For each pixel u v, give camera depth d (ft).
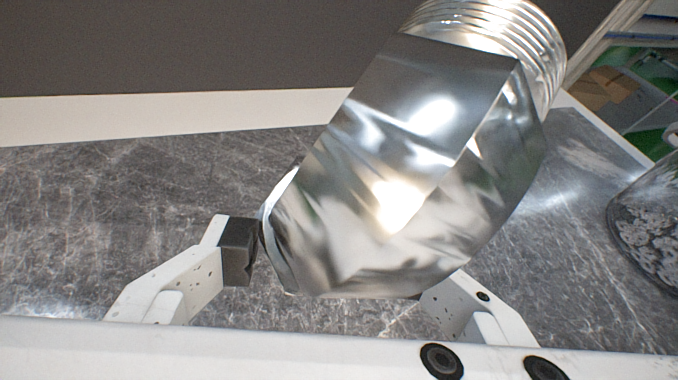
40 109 1.613
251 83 2.013
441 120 0.165
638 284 1.607
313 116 2.002
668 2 3.743
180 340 0.178
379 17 1.920
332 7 1.778
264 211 0.360
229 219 0.321
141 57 1.672
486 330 0.240
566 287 1.510
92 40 1.536
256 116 1.898
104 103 1.727
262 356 0.175
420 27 0.206
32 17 1.390
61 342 0.167
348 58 2.091
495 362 0.192
